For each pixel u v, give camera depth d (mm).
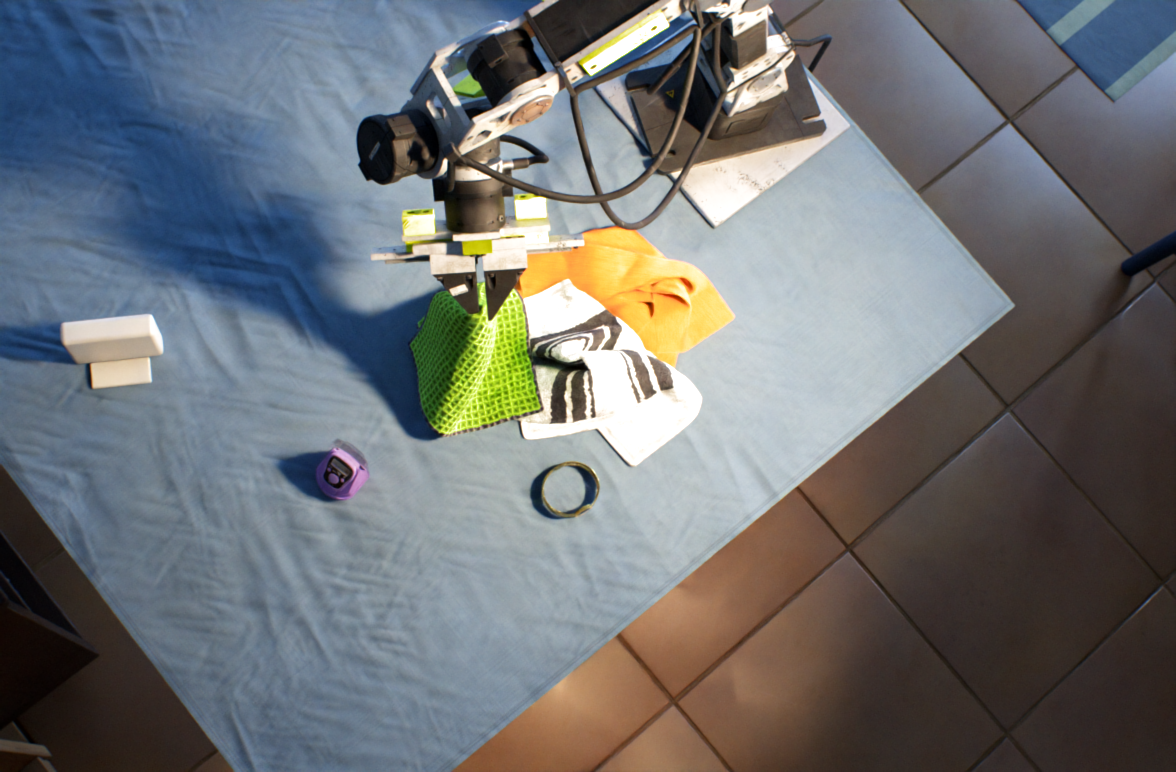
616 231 1630
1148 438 2608
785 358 1632
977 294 1687
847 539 2478
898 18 2765
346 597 1494
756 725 2373
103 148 1583
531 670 1501
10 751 1952
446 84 1280
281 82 1633
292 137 1618
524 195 1409
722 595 2421
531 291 1603
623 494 1564
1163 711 2477
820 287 1661
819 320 1650
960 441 2555
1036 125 2746
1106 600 2516
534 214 1404
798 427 1612
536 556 1533
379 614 1494
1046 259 2674
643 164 1670
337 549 1505
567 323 1592
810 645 2420
